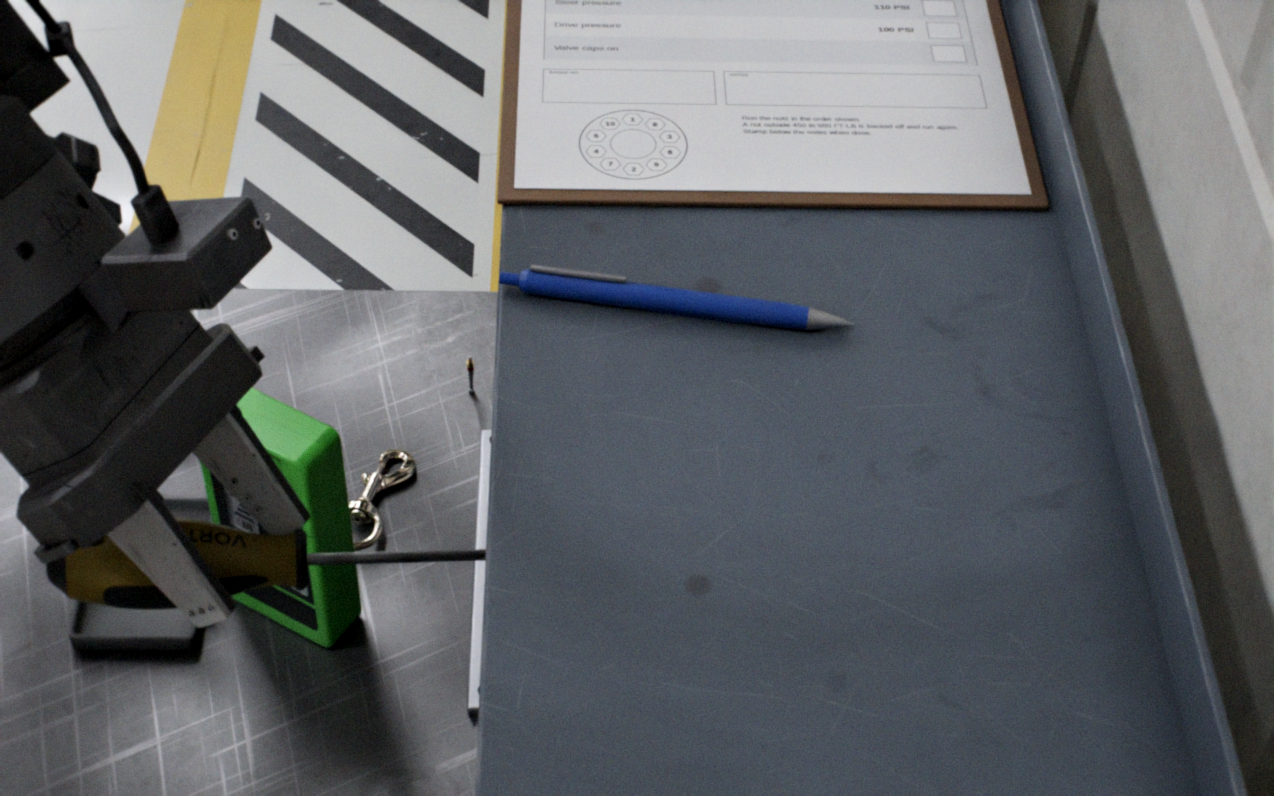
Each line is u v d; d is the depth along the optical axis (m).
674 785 0.616
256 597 1.163
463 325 1.350
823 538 0.688
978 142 0.836
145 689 1.136
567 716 0.633
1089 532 0.693
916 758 0.626
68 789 1.088
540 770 0.619
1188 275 0.791
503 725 0.630
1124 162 0.885
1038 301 0.774
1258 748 0.704
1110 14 0.910
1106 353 0.733
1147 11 0.851
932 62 0.874
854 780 0.620
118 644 1.148
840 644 0.656
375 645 1.162
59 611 1.172
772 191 0.810
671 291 0.758
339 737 1.117
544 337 0.752
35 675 1.140
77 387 0.724
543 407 0.727
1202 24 0.782
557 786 0.615
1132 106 0.873
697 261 0.784
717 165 0.820
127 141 0.667
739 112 0.845
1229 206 0.742
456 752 1.113
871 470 0.710
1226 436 0.743
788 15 0.895
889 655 0.654
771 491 0.702
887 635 0.659
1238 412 0.729
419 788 1.096
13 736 1.110
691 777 0.619
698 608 0.665
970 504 0.700
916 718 0.637
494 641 0.653
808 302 0.770
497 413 0.724
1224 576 0.743
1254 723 0.708
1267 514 0.698
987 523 0.694
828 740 0.630
